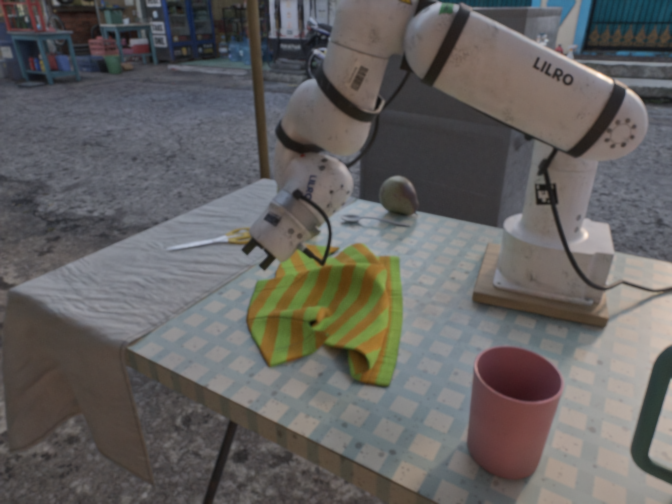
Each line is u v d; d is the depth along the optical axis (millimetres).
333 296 686
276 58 8229
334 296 686
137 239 881
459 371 560
